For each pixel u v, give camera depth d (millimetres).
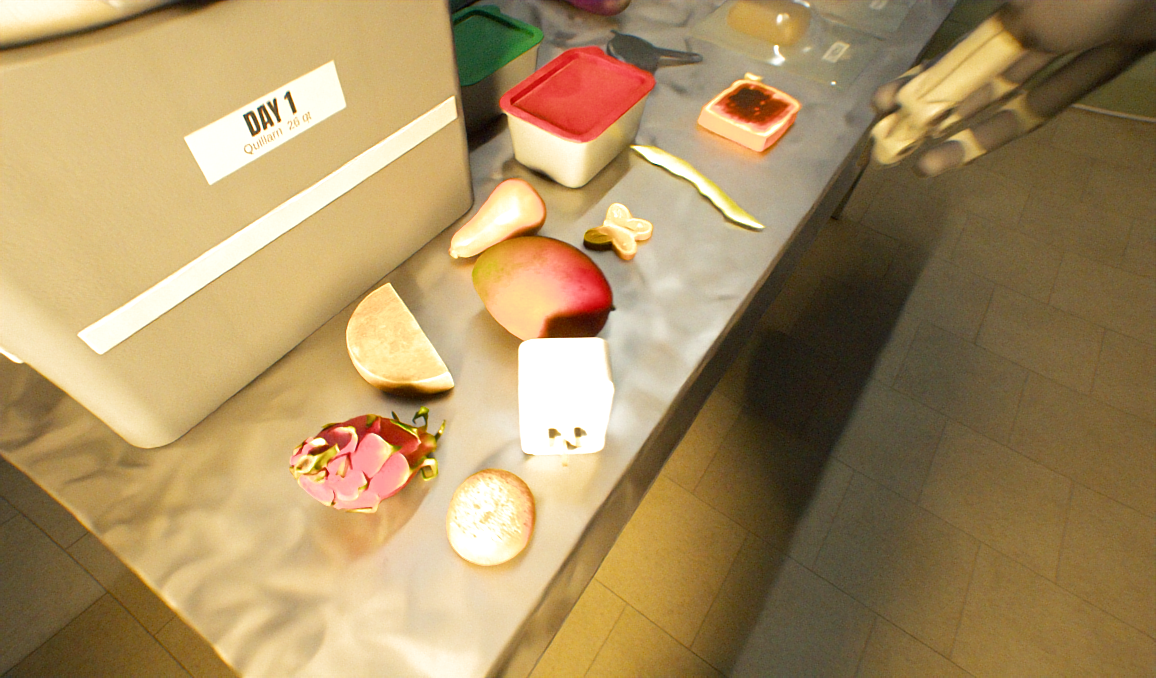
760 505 1473
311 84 474
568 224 735
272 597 467
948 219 2143
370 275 642
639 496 1240
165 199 423
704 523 1439
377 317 599
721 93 884
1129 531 1486
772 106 870
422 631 458
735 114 854
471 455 544
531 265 558
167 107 396
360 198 576
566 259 564
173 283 456
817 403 1657
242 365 557
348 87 505
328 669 440
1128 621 1367
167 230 436
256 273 519
